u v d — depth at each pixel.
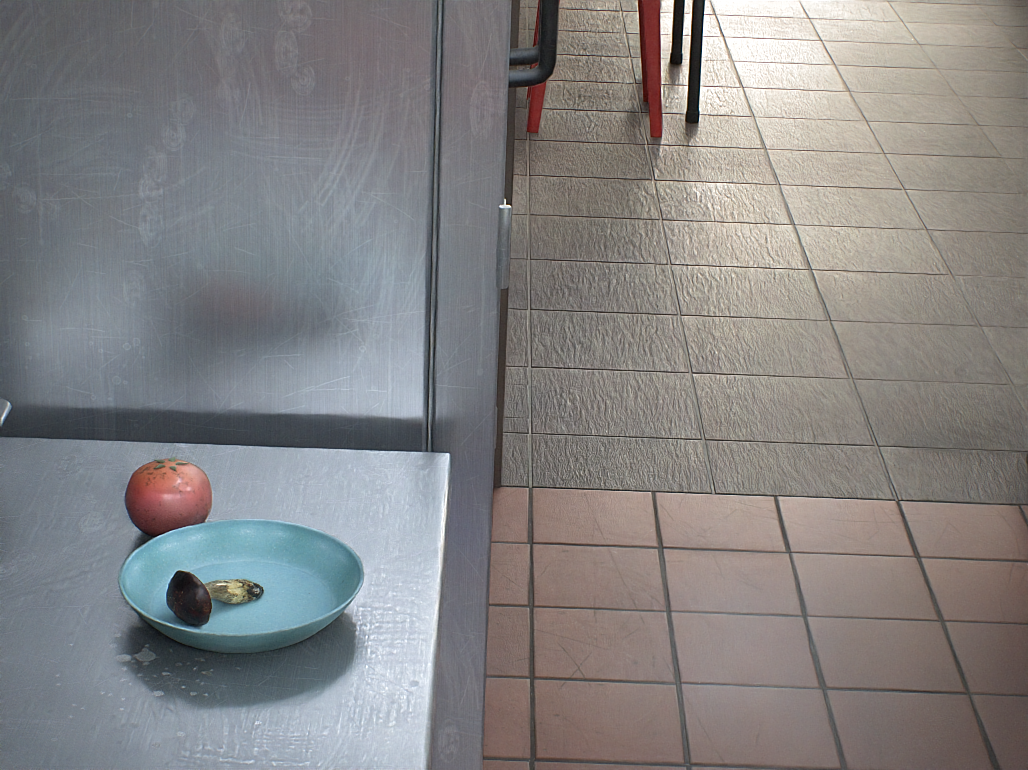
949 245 4.603
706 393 3.777
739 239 4.585
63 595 1.270
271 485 1.422
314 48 1.401
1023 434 3.662
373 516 1.385
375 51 1.402
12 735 1.126
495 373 1.496
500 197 1.444
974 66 6.128
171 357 1.490
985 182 5.054
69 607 1.257
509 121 3.139
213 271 1.464
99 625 1.238
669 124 5.423
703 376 3.851
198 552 1.305
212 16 1.393
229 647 1.199
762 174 5.044
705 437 3.598
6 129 1.424
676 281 4.320
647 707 2.781
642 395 3.758
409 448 1.517
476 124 1.423
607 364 3.887
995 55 6.265
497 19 1.395
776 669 2.885
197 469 1.341
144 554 1.279
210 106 1.417
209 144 1.428
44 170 1.435
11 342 1.486
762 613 3.032
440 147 1.431
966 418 3.717
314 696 1.174
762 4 6.794
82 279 1.467
